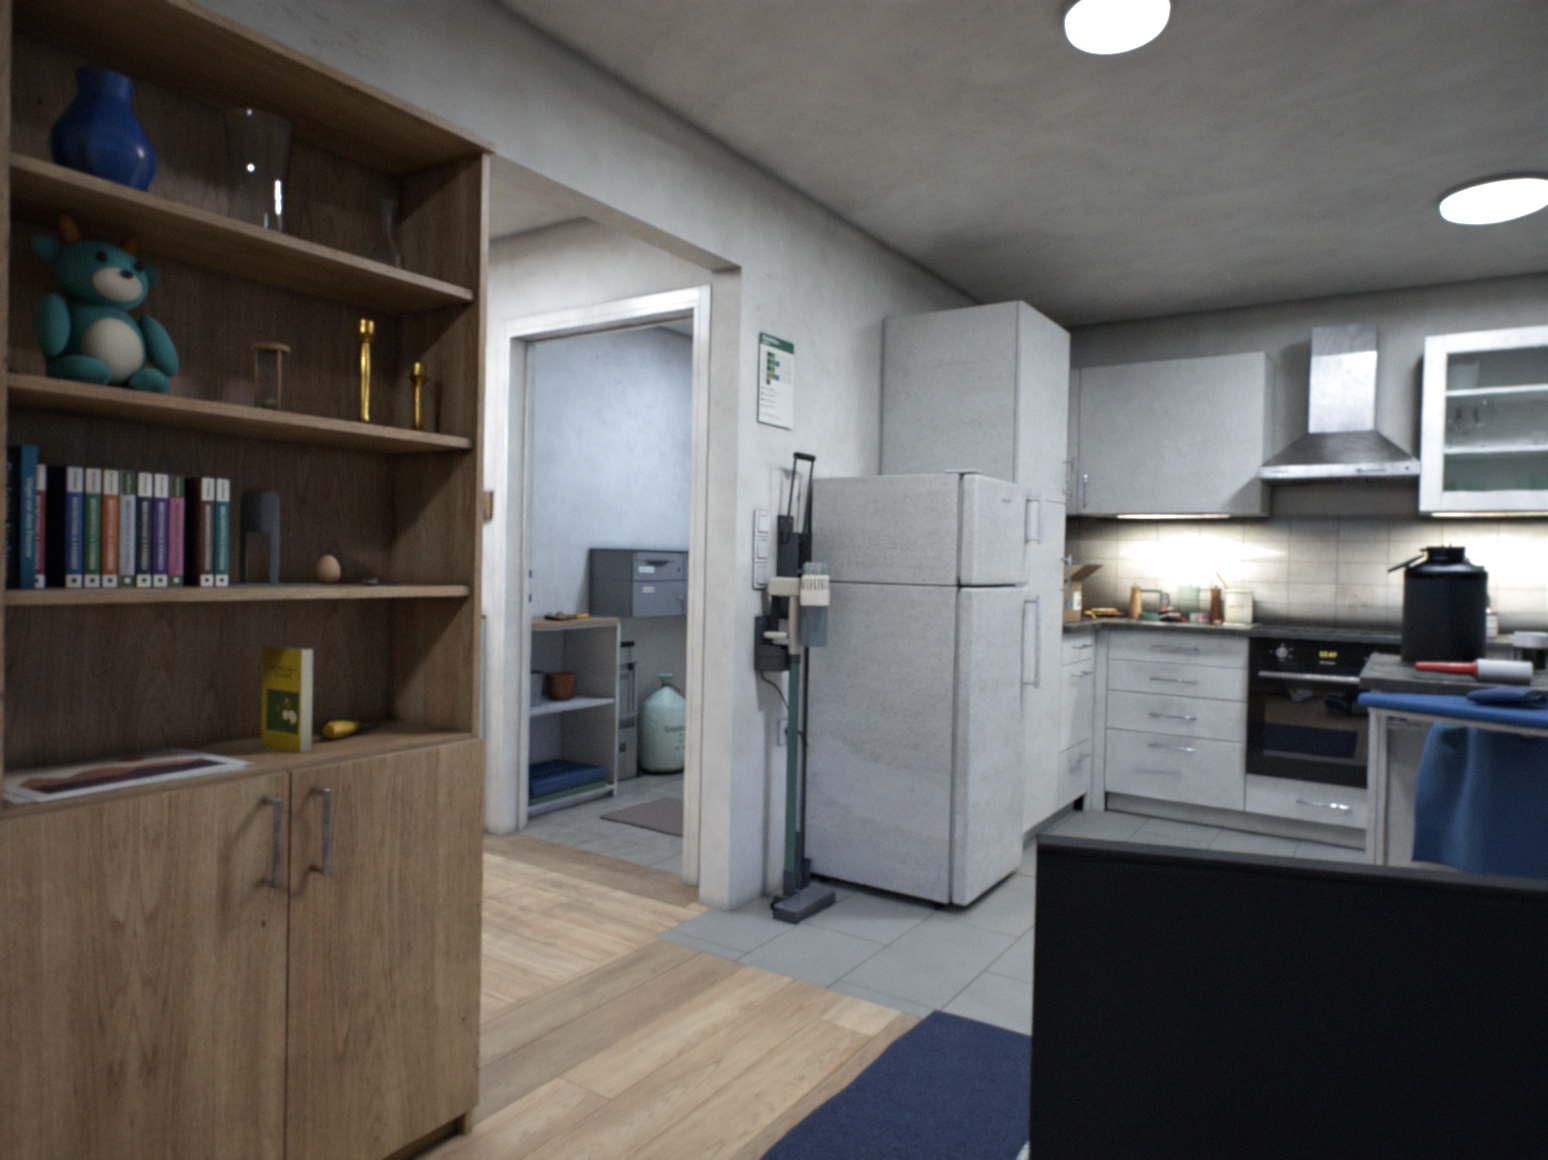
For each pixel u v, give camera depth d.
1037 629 3.520
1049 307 4.858
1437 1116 0.568
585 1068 2.178
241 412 1.526
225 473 1.758
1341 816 4.034
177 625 1.697
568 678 4.567
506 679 3.968
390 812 1.732
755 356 3.213
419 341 1.994
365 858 1.693
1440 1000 0.567
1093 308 4.858
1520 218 3.514
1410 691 2.301
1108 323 5.126
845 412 3.725
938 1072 2.179
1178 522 4.924
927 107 2.762
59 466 1.543
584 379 4.954
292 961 1.587
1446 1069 0.567
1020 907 3.270
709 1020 2.418
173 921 1.432
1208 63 2.489
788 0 2.250
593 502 5.031
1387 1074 0.575
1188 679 4.364
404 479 2.022
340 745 1.753
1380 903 0.575
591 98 2.555
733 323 3.155
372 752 1.722
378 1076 1.726
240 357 1.775
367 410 1.801
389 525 2.041
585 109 2.538
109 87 1.437
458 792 1.854
